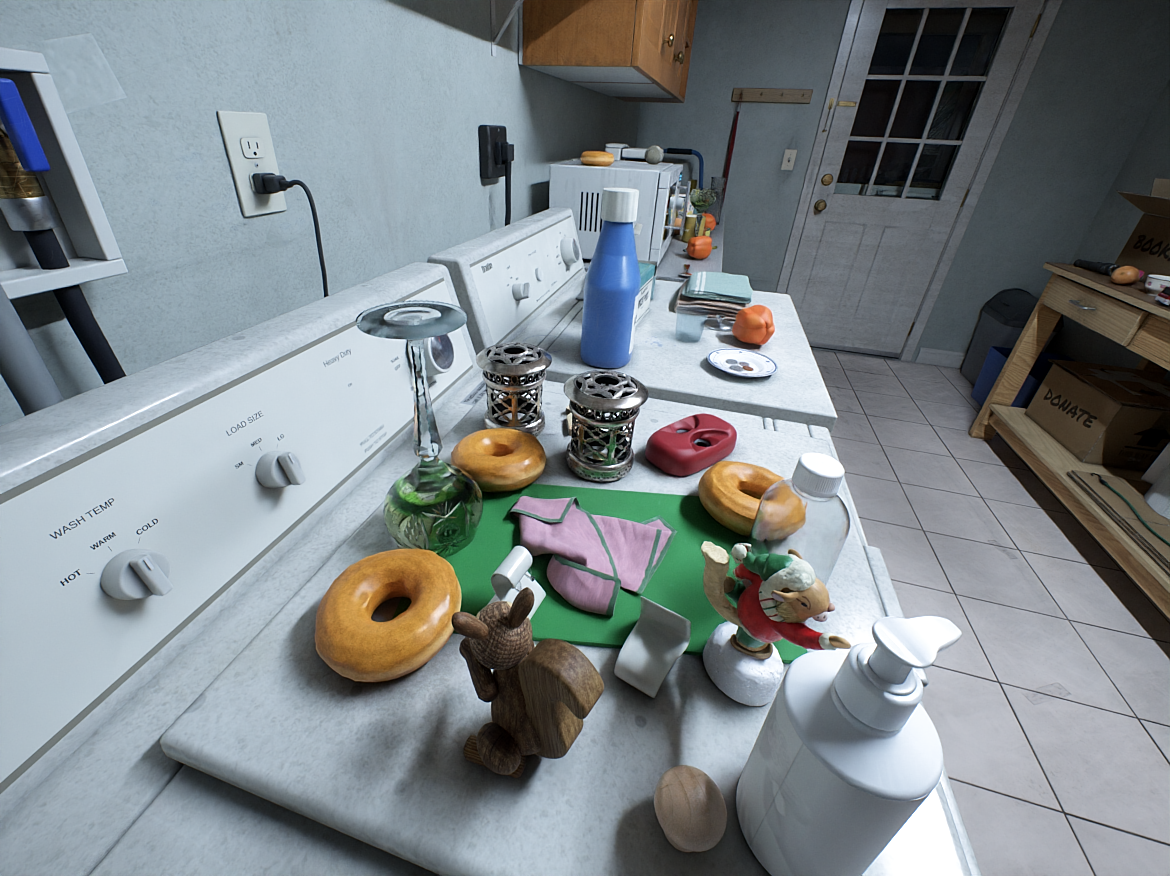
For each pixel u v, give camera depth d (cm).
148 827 28.2
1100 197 269.0
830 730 21.1
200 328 59.1
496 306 90.3
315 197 72.5
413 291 67.8
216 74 55.7
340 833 28.3
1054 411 213.4
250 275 64.4
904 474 218.7
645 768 29.7
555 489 51.8
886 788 19.6
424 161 97.4
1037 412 222.8
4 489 29.5
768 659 32.7
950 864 26.3
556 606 39.0
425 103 94.4
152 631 35.9
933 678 135.3
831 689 22.3
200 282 58.1
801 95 284.0
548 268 116.4
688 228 188.9
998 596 161.0
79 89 44.3
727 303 110.4
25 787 29.3
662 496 51.4
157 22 49.3
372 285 64.9
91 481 33.3
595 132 218.6
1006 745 120.8
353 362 56.4
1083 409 199.1
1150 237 185.8
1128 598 162.4
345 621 33.6
